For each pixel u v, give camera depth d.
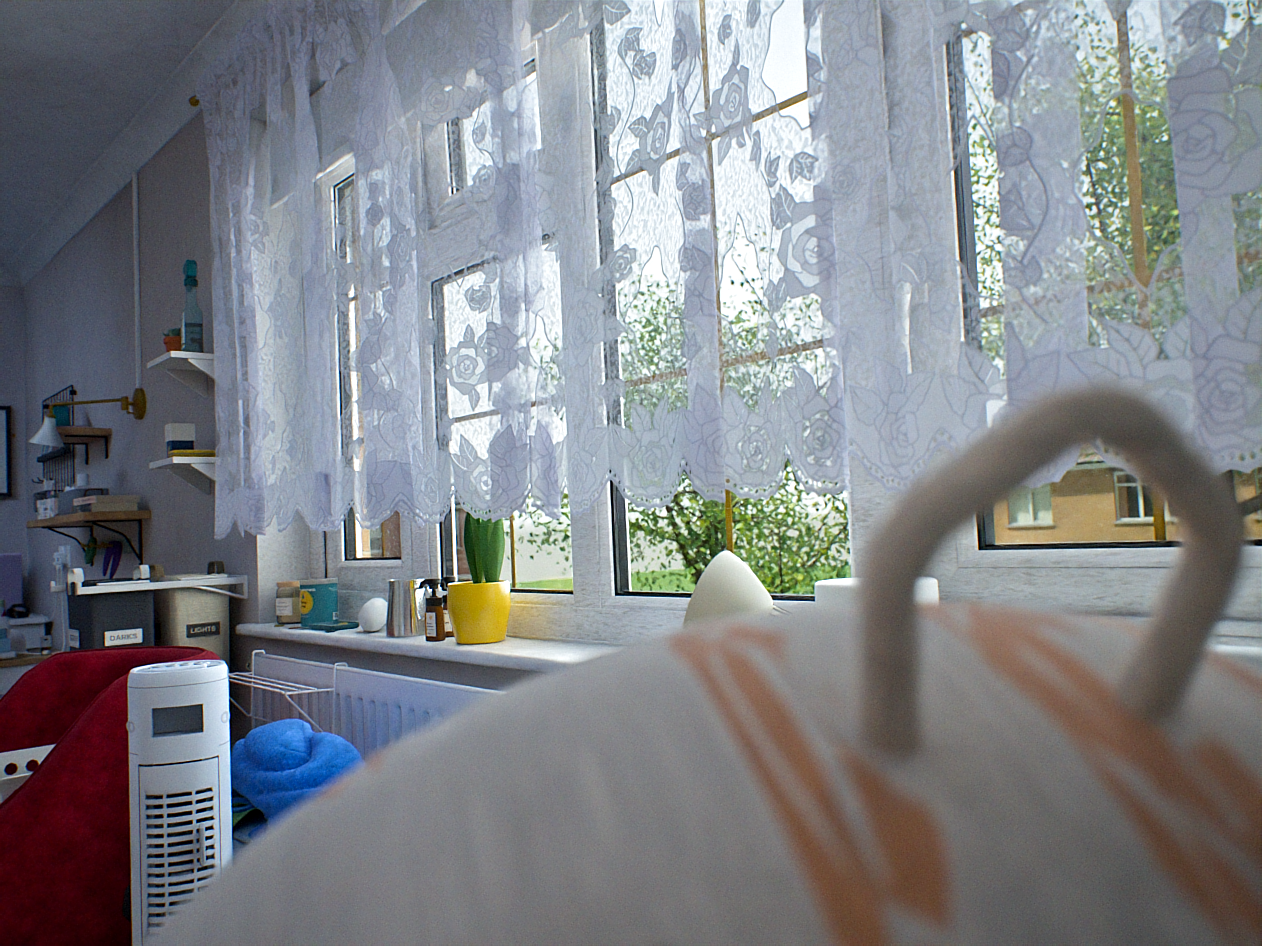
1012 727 0.184
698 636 0.228
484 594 1.804
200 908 0.199
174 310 3.019
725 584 1.095
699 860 0.162
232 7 2.452
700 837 0.165
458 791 0.189
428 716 1.752
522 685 0.235
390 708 1.834
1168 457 0.169
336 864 0.184
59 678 2.127
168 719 1.379
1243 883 0.161
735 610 1.090
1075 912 0.154
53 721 2.112
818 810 0.169
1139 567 1.083
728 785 0.175
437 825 0.183
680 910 0.155
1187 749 0.185
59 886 1.678
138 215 3.295
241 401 2.405
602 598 1.729
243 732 2.599
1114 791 0.172
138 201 3.295
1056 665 0.206
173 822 1.341
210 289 2.788
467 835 0.178
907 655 0.170
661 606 1.619
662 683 0.205
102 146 3.272
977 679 0.197
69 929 1.684
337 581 2.411
